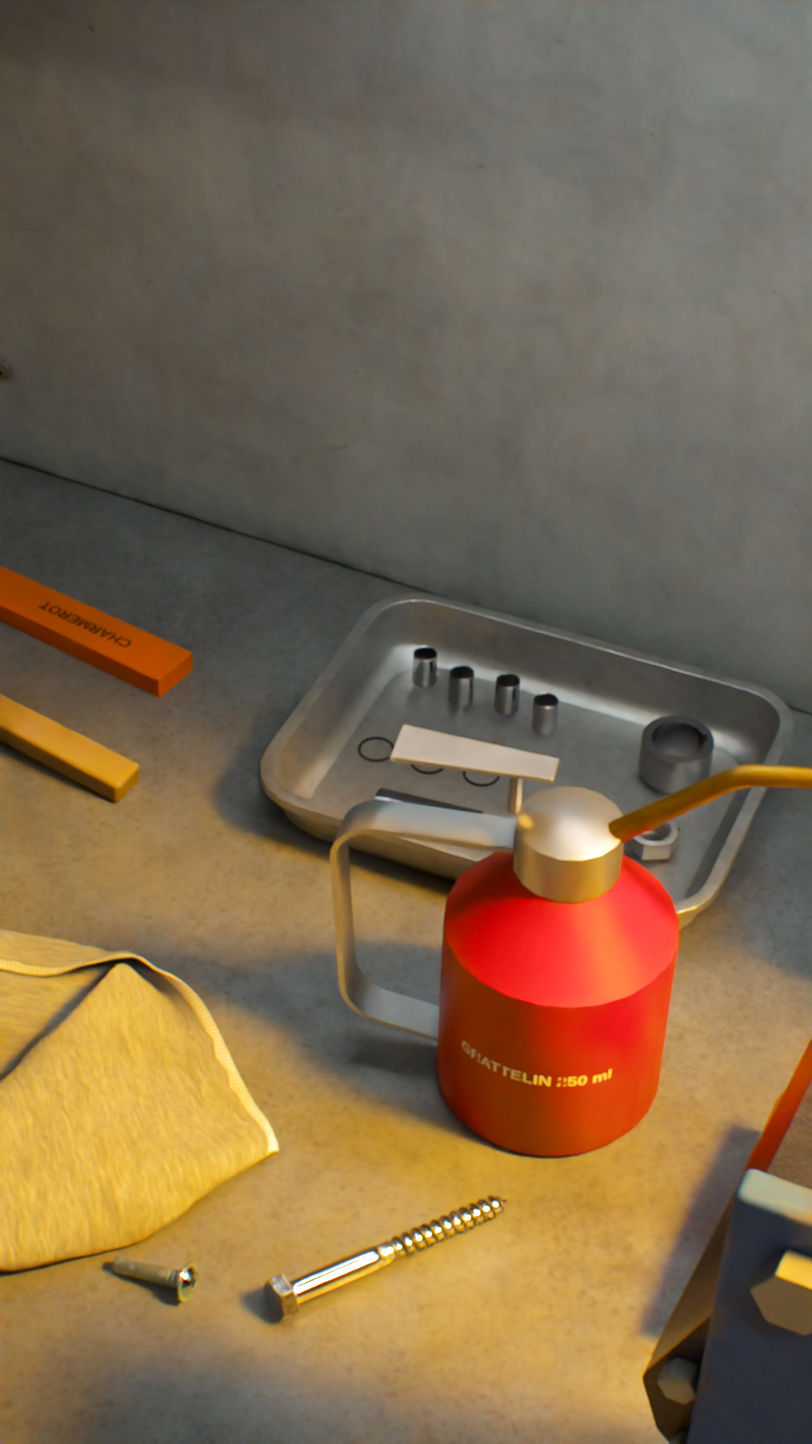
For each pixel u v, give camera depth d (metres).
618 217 0.905
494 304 0.953
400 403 1.002
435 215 0.940
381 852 0.927
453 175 0.925
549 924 0.781
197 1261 0.793
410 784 0.965
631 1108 0.828
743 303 0.904
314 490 1.050
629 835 0.773
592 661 0.998
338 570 1.068
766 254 0.887
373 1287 0.788
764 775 0.746
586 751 0.983
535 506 1.003
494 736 0.988
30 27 0.968
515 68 0.886
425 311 0.969
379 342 0.988
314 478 1.046
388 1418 0.751
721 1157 0.833
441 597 1.015
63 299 1.047
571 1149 0.826
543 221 0.920
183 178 0.981
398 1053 0.863
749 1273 0.455
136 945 0.898
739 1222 0.448
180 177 0.981
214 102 0.952
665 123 0.873
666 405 0.946
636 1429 0.750
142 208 0.999
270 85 0.936
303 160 0.951
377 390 1.003
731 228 0.887
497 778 0.964
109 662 1.007
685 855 0.940
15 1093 0.814
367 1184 0.819
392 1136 0.835
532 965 0.781
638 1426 0.751
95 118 0.981
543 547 1.014
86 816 0.948
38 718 0.966
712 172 0.877
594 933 0.782
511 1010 0.786
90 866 0.927
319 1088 0.850
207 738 0.984
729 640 1.001
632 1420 0.753
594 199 0.905
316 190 0.956
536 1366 0.767
